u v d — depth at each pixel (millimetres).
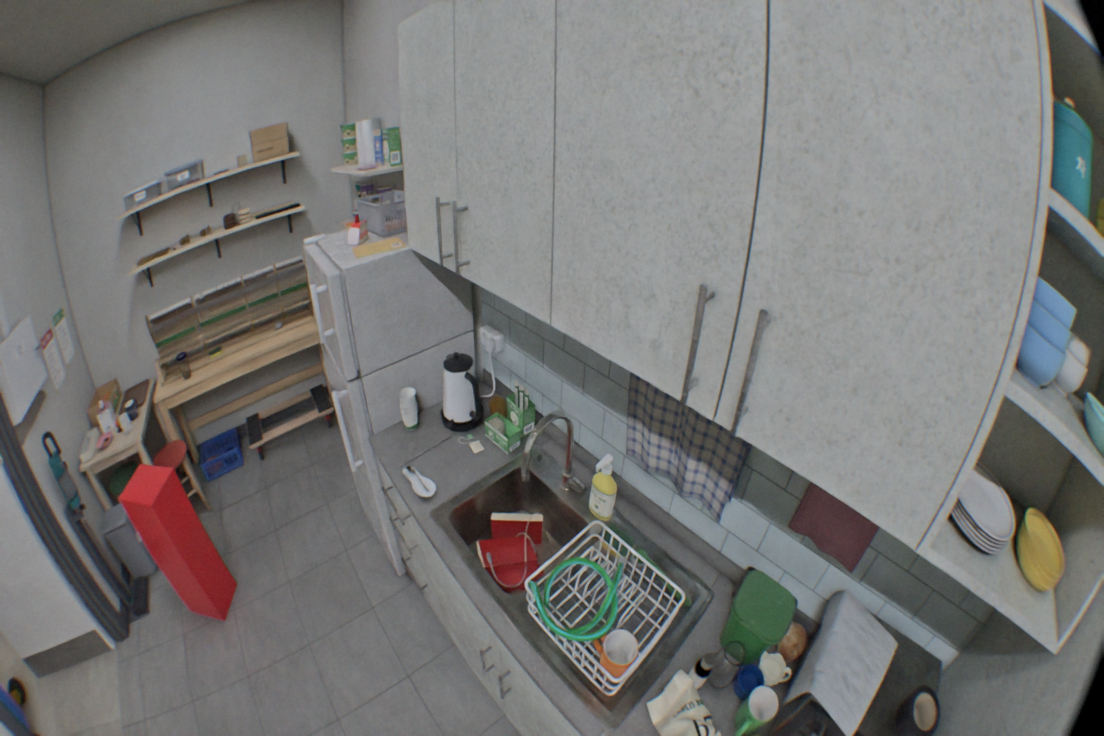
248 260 2404
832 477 439
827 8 278
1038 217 124
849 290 374
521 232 852
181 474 2289
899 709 365
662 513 1142
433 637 1673
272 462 2539
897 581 556
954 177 220
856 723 398
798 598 802
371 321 1382
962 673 319
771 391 500
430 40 921
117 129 1352
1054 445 193
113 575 1229
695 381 595
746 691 666
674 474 1024
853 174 331
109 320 1677
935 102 212
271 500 2253
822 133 347
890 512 364
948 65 179
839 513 635
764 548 875
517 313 1483
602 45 553
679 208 546
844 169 339
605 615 934
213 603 1443
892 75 247
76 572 889
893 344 337
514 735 1312
